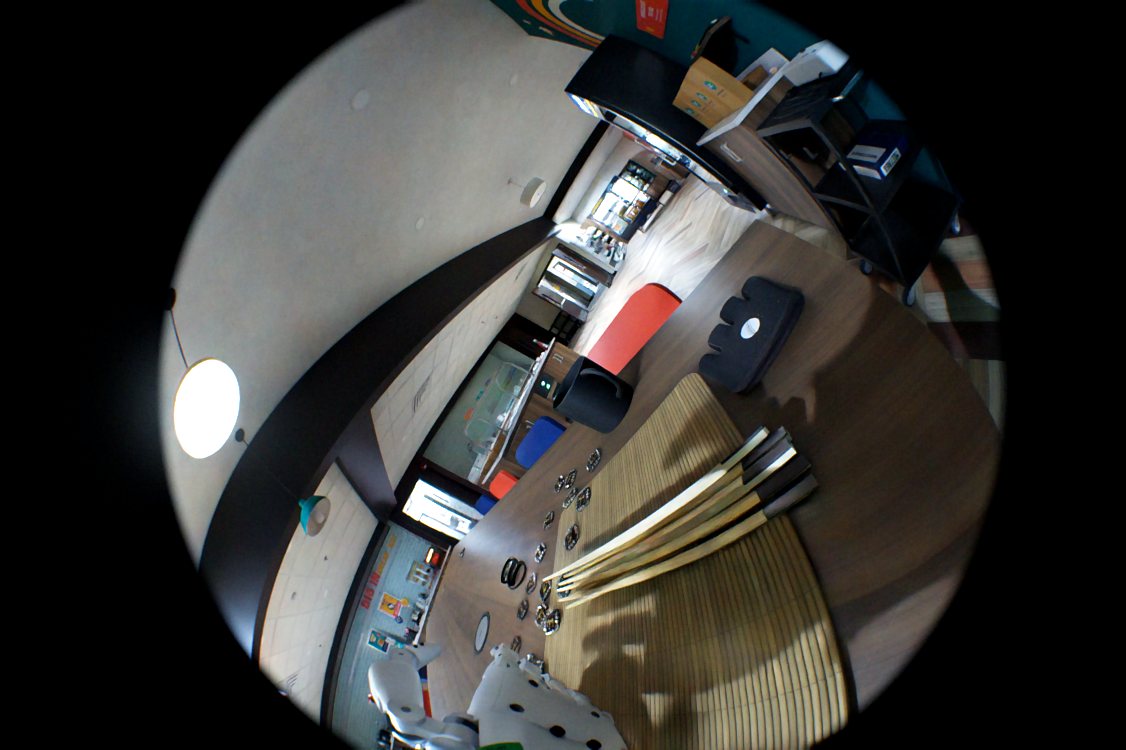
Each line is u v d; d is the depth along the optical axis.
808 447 0.110
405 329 2.662
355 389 1.975
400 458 4.298
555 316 10.025
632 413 0.335
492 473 3.209
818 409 0.113
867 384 0.086
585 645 0.160
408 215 2.129
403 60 0.513
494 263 4.390
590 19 0.601
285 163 0.439
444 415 6.327
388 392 2.738
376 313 2.542
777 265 0.190
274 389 1.289
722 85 0.567
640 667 0.108
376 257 2.055
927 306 0.379
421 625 3.195
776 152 0.573
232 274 0.485
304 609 1.213
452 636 0.568
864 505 0.065
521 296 9.438
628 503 0.235
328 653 1.570
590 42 1.001
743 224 2.075
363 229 1.619
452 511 7.550
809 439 0.111
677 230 4.214
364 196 1.363
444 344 4.072
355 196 1.266
